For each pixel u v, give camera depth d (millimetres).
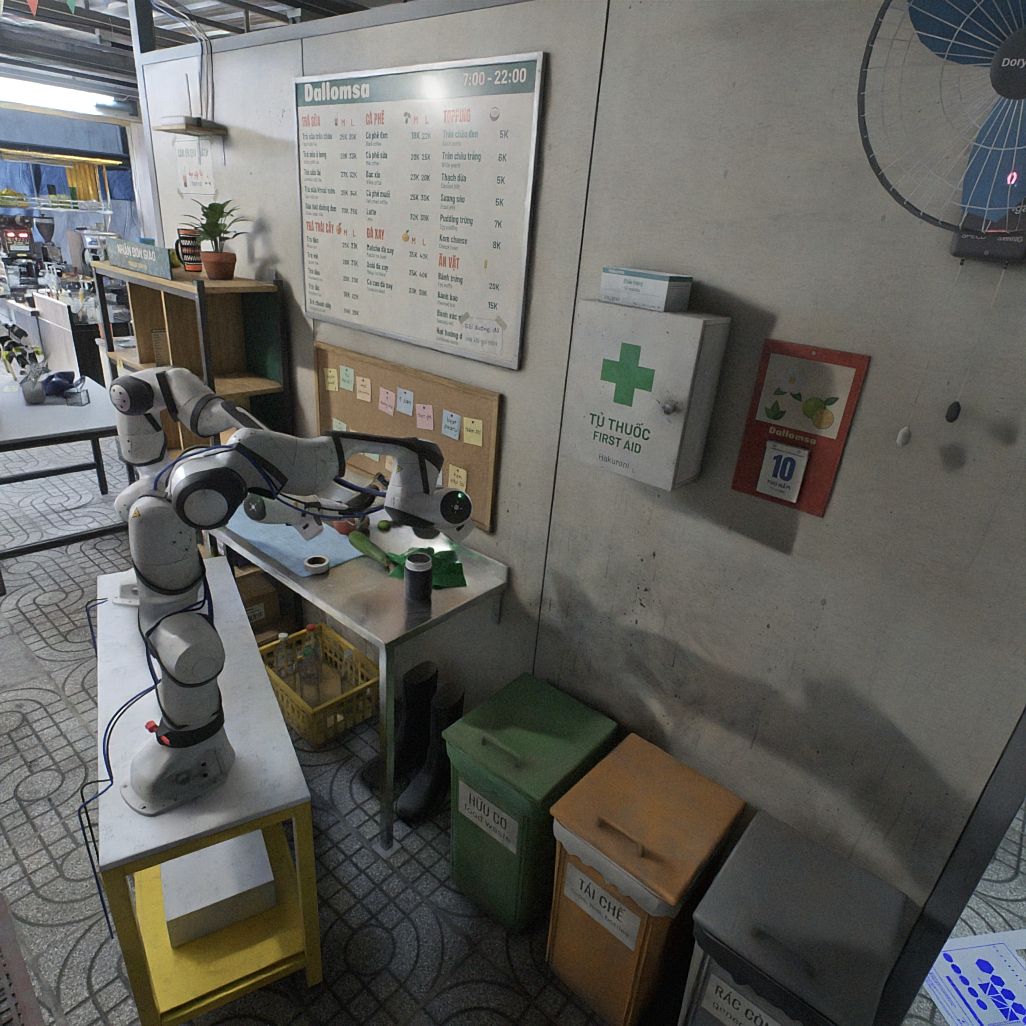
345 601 1822
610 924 1488
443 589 1924
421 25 1668
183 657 1197
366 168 1917
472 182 1682
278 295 2327
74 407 3371
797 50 1157
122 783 1356
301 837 1414
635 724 1824
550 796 1549
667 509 1576
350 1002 1620
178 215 2719
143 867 1244
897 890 1374
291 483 1213
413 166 1797
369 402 2198
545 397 1726
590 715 1796
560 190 1536
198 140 2467
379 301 2033
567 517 1786
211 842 1301
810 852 1444
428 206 1800
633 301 1376
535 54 1469
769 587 1460
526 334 1712
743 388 1380
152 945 1562
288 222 2246
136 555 1168
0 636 2804
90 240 6609
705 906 1306
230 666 1739
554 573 1872
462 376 1902
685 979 1737
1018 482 1115
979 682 1235
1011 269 1047
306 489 1233
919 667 1298
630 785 1579
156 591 1186
